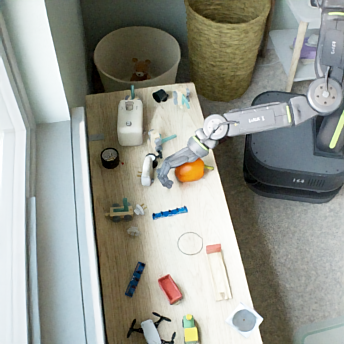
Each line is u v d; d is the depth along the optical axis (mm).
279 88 2506
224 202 1372
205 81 2358
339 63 1185
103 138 1510
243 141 2296
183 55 2645
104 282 1230
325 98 1183
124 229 1323
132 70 2529
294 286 1860
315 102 1189
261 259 1934
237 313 1171
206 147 1276
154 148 1467
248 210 2072
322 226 2019
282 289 1854
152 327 1139
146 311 1183
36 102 1117
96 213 1353
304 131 2008
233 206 2084
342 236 1988
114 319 1171
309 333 1735
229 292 1199
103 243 1297
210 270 1236
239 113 1246
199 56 2249
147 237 1308
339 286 1854
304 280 1874
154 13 2402
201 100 2454
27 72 1039
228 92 2385
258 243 1977
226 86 2345
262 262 1926
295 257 1936
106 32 2450
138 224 1332
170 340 1138
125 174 1431
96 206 1367
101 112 1578
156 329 1155
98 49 2267
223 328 1155
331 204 2083
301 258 1932
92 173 1434
